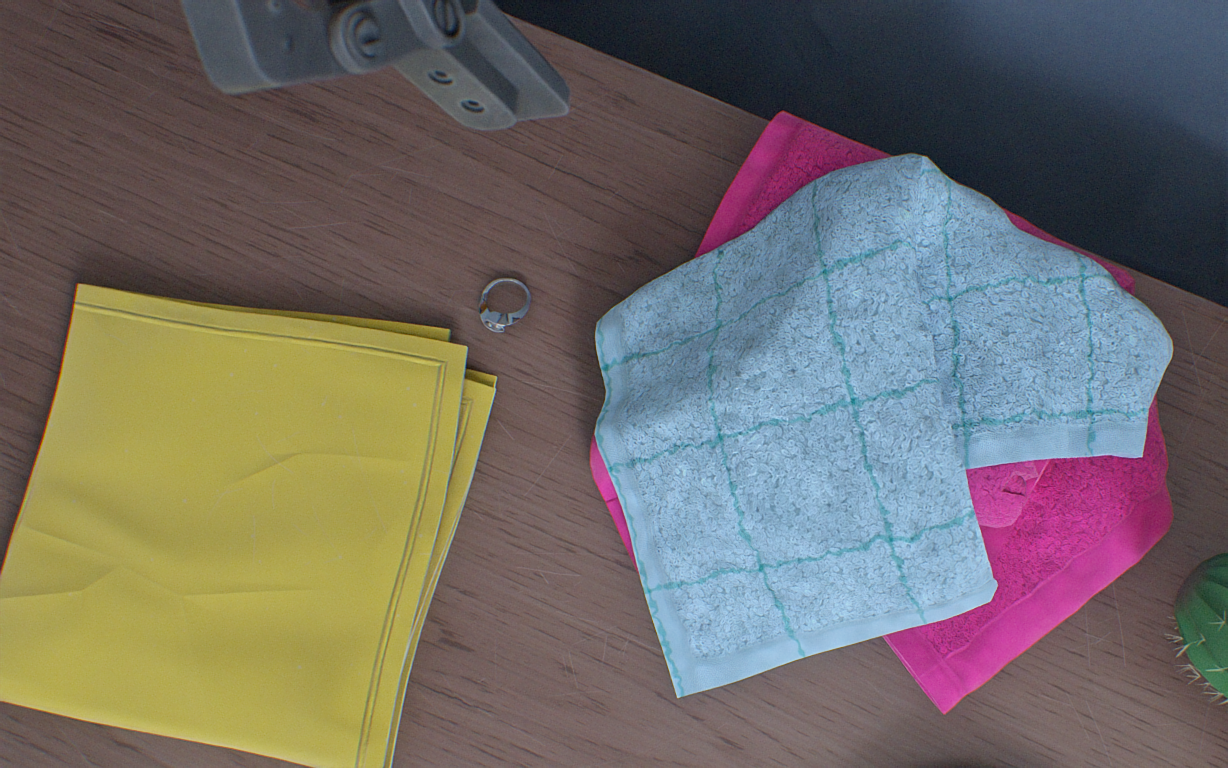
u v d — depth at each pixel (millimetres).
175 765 380
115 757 381
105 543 385
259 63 173
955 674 373
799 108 646
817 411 348
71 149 423
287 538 384
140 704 375
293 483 388
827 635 374
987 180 632
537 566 393
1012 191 632
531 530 395
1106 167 567
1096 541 375
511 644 388
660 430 361
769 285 367
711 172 421
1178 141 519
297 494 387
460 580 392
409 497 388
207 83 428
